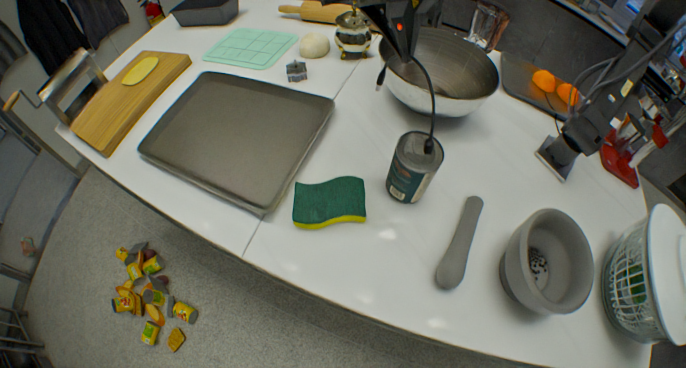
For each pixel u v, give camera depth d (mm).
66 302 957
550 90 561
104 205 1275
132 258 1119
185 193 403
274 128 468
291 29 641
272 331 1047
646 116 357
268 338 1031
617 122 564
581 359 282
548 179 441
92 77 535
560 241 323
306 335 1047
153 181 412
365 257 367
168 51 617
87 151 445
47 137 974
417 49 514
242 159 435
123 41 1298
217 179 416
